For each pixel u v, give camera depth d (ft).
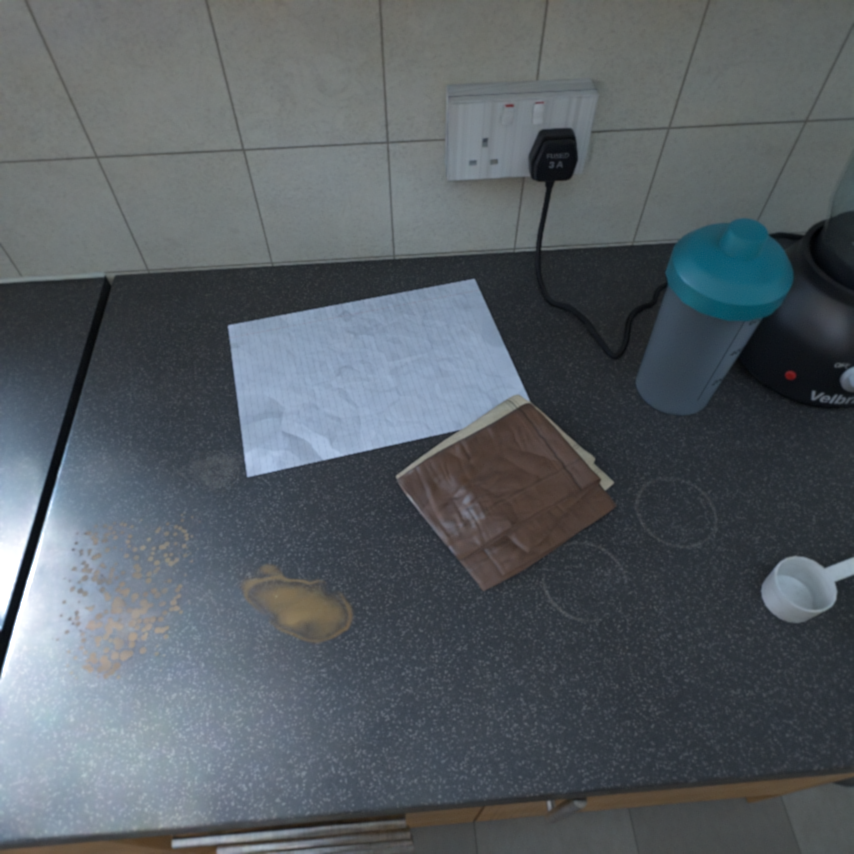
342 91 2.127
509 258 2.687
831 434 2.173
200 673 1.746
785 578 1.879
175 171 2.311
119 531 1.988
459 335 2.439
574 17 1.999
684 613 1.829
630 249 2.714
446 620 1.823
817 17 2.054
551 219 2.604
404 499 2.044
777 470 2.094
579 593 1.865
